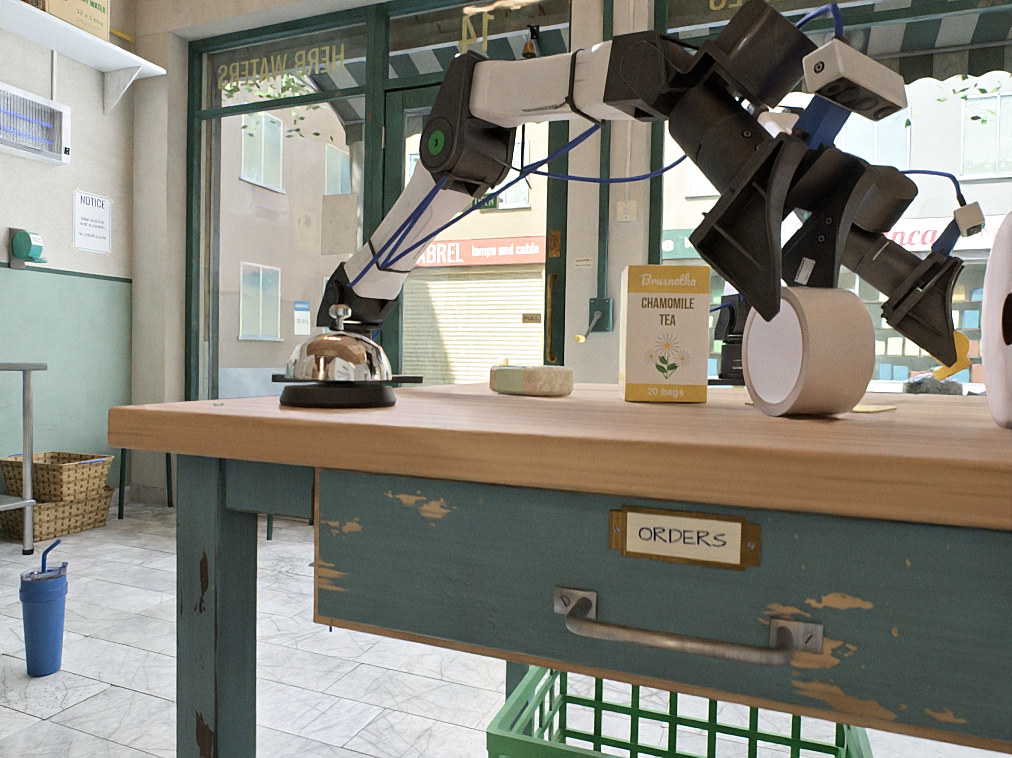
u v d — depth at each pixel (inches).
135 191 145.68
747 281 19.16
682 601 13.14
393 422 15.20
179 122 144.93
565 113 25.93
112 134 140.91
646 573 13.39
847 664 12.11
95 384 139.10
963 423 17.98
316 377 18.76
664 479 12.61
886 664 11.88
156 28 142.74
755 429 15.26
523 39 172.39
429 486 15.10
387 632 16.43
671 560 13.15
